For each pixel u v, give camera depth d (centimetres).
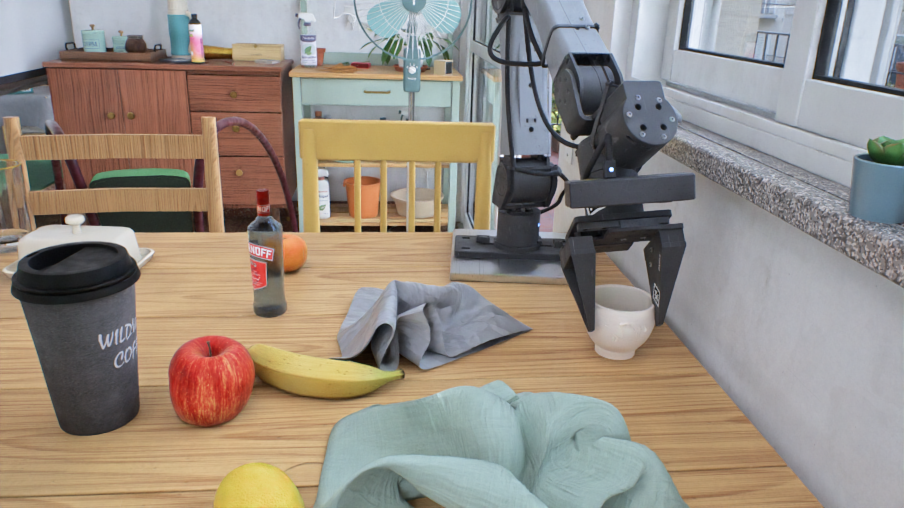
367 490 50.7
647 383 72.0
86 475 55.1
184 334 78.5
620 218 70.9
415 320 70.9
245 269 97.7
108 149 138.2
